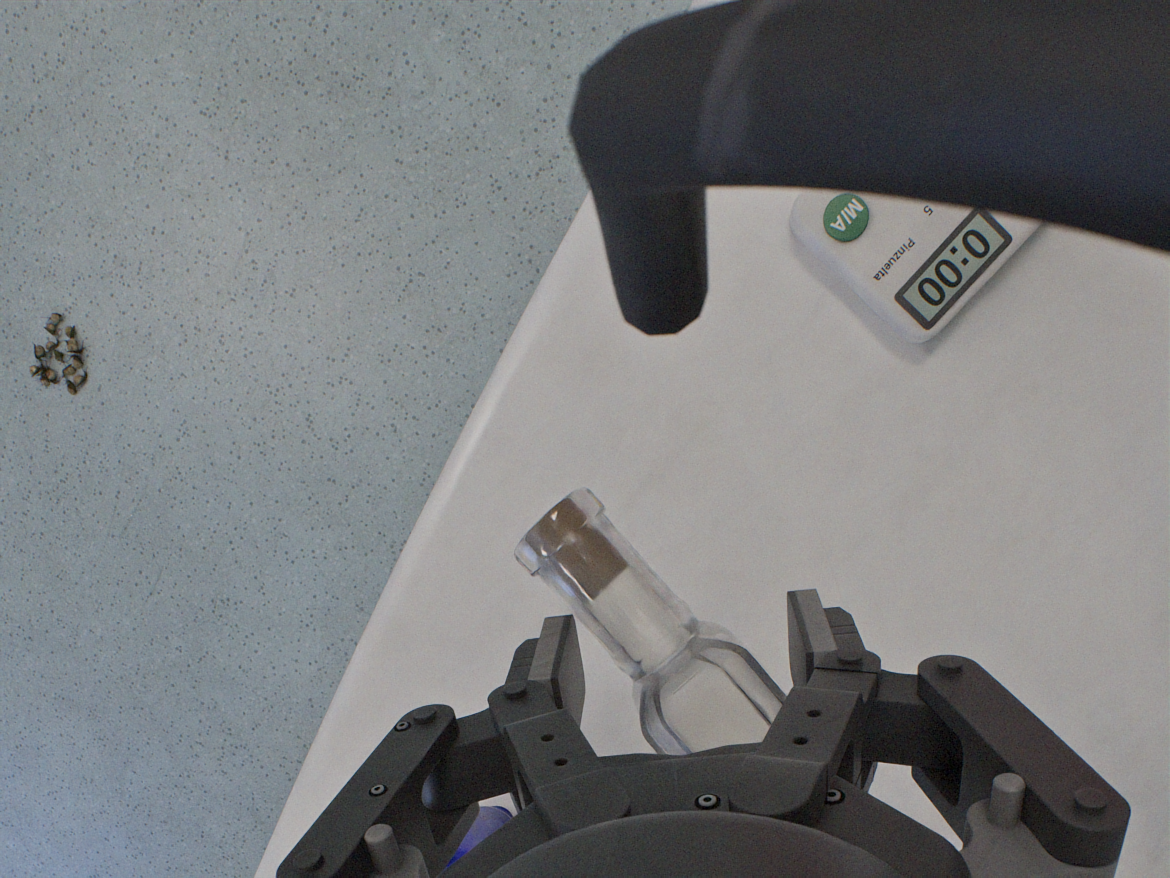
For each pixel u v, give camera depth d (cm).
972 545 36.0
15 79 105.3
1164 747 38.0
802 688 15.7
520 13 95.3
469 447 37.7
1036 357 32.6
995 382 33.2
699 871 9.0
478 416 37.2
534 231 106.1
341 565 128.6
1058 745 14.0
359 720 43.7
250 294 113.9
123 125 106.2
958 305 30.9
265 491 125.5
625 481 37.3
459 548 39.5
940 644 38.0
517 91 99.1
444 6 95.9
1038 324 32.0
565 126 100.2
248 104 103.4
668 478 36.9
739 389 35.0
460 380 115.4
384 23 97.5
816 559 37.4
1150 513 34.2
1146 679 37.0
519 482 37.9
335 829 15.5
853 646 18.8
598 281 34.0
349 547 127.3
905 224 30.0
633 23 94.2
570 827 13.1
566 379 35.9
